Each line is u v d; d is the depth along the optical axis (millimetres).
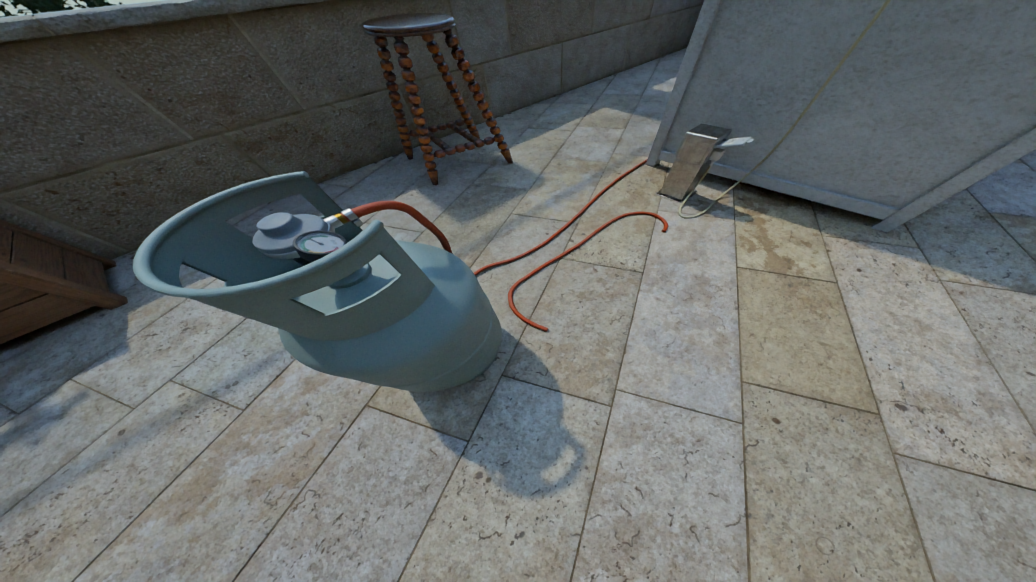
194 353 787
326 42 1069
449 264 440
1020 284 785
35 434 667
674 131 1136
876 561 461
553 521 515
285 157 1220
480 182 1292
